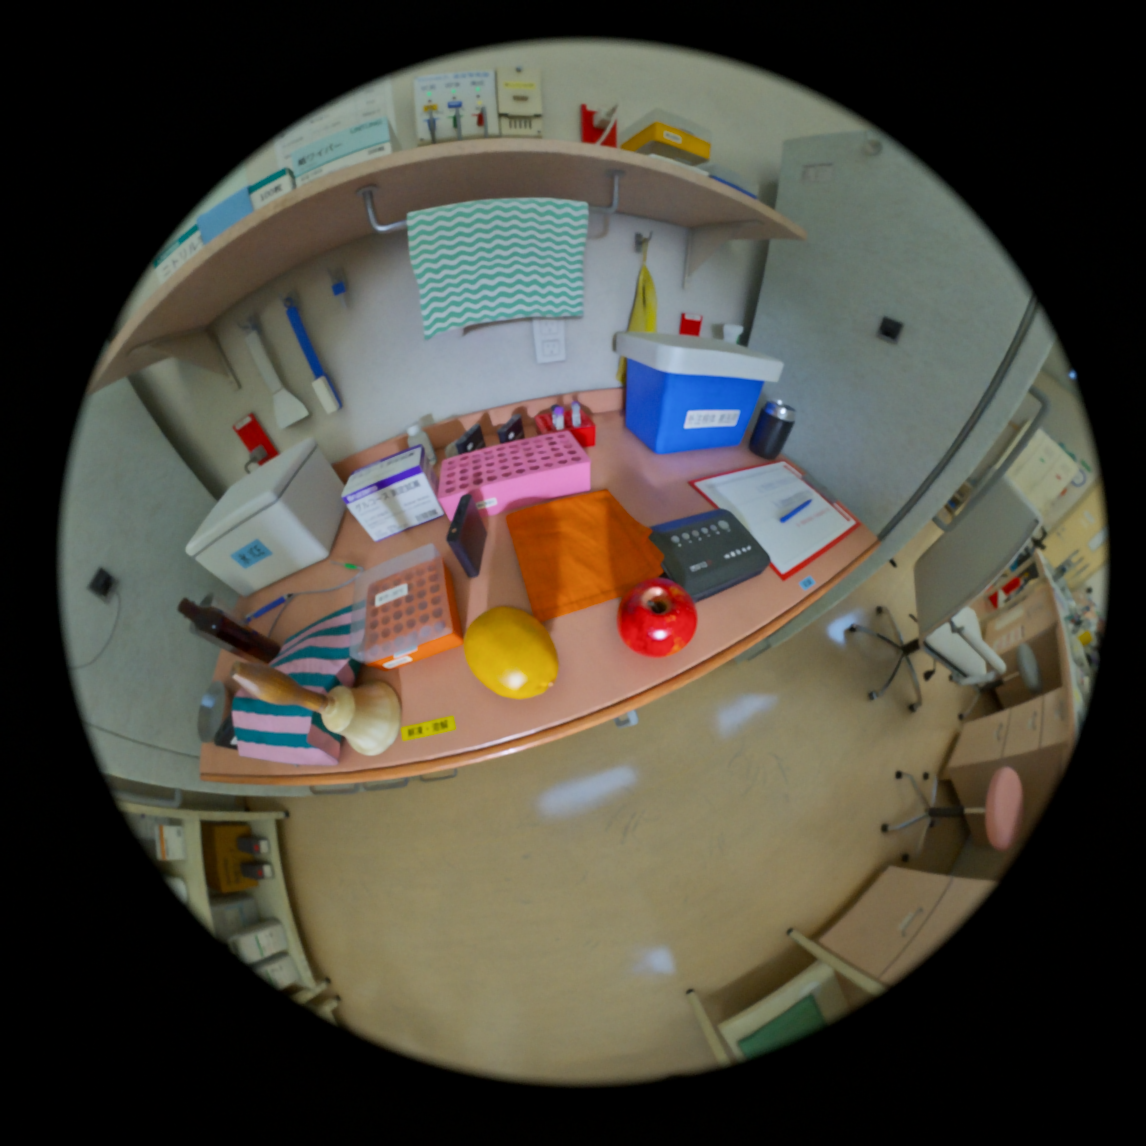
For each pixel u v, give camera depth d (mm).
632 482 427
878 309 191
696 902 461
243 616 254
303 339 236
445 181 114
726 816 659
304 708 177
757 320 437
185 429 178
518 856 608
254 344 182
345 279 213
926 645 574
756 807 659
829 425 406
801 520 366
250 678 89
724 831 624
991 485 137
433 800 713
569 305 284
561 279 254
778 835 568
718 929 370
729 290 436
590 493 400
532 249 205
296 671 196
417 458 323
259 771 137
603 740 883
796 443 505
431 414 493
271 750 138
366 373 364
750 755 790
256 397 260
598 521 364
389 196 105
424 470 333
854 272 185
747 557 289
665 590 222
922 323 136
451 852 593
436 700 225
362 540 368
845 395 342
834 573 303
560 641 266
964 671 428
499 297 248
